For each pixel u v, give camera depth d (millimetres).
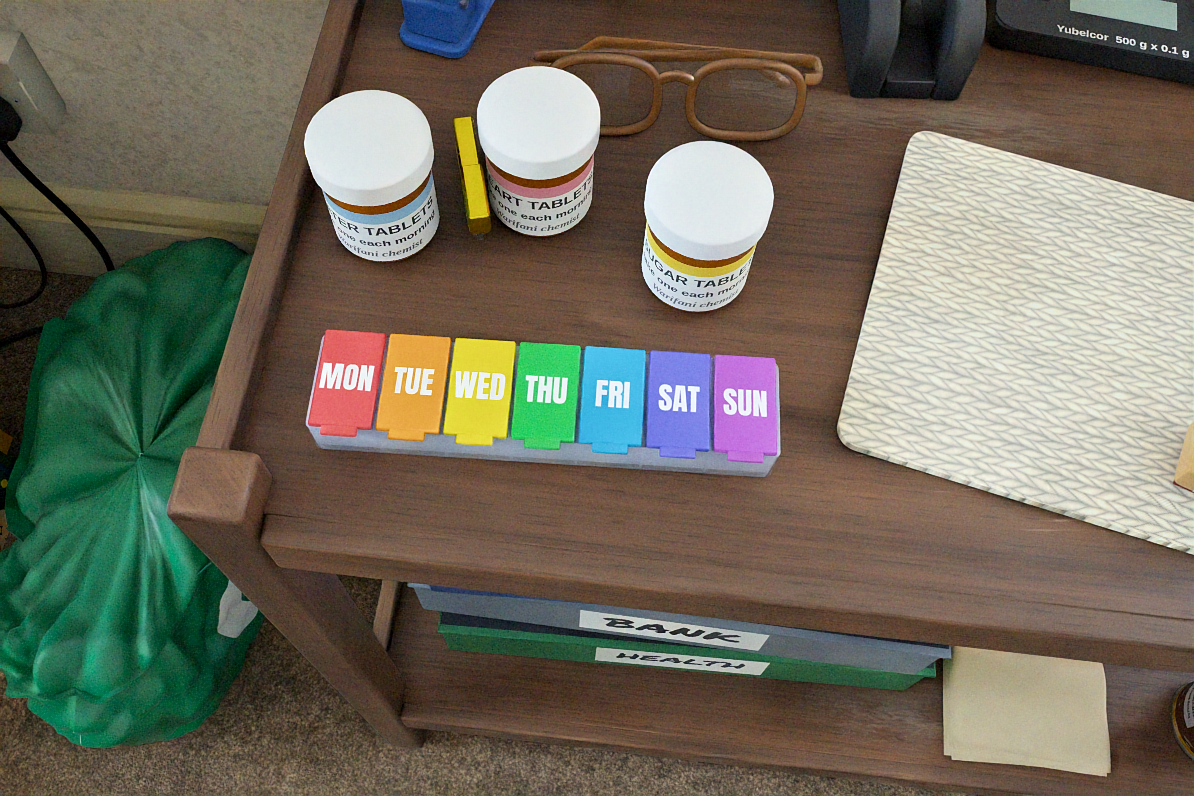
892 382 445
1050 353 454
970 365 450
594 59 474
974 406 441
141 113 908
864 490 428
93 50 844
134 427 864
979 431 436
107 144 952
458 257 472
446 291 464
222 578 861
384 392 413
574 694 789
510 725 778
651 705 787
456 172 493
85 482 853
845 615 411
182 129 921
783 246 480
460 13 506
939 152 500
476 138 502
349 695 705
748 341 457
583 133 426
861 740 780
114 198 1015
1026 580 414
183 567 817
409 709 781
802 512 424
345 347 421
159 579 821
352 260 470
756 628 669
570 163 429
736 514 422
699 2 545
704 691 793
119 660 792
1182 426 440
